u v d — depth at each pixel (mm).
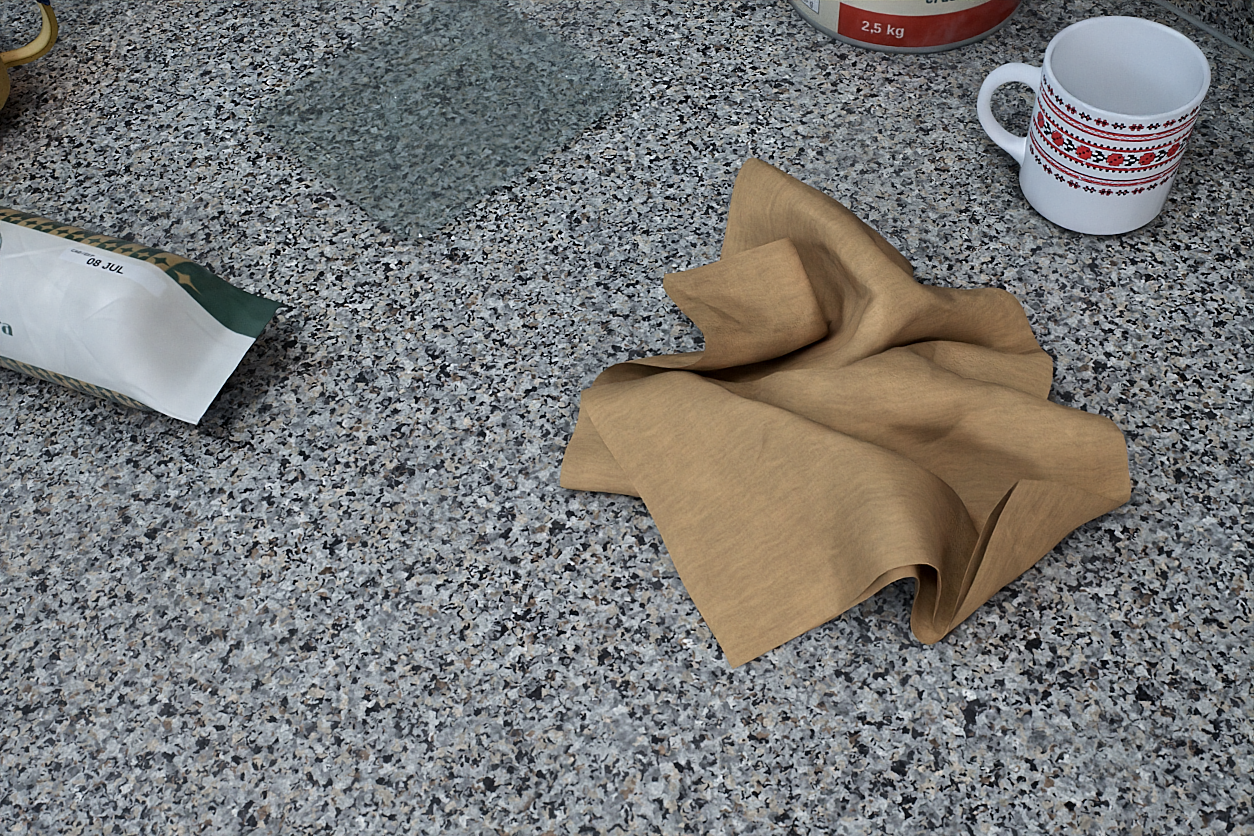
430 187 751
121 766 546
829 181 739
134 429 654
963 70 792
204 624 585
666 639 570
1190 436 623
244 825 528
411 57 823
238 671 570
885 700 549
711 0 845
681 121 776
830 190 735
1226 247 695
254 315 650
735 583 576
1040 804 519
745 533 577
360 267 715
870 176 740
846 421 577
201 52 836
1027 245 703
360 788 536
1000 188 730
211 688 566
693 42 820
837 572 559
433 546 604
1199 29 806
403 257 718
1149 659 555
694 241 715
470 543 605
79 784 542
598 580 590
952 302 616
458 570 596
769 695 552
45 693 568
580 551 599
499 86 803
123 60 835
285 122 791
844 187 736
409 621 581
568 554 599
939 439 586
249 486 630
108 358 606
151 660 575
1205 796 518
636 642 570
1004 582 566
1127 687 548
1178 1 813
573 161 759
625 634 573
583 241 719
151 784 541
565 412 648
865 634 568
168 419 657
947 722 542
